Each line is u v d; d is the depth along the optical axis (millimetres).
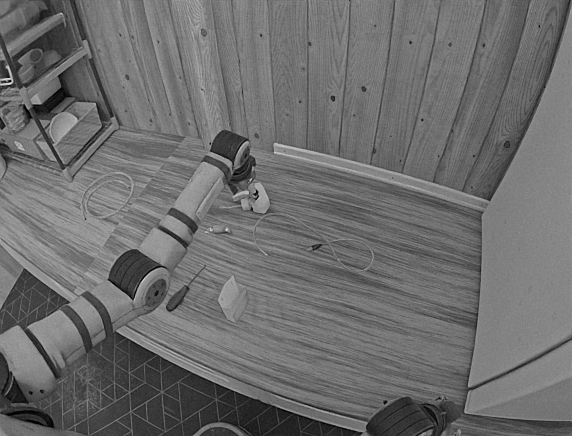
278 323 728
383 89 753
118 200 995
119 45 911
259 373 659
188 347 698
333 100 835
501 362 472
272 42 758
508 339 480
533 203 522
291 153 1030
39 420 265
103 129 1188
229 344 702
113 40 899
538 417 449
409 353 660
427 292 747
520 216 577
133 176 1057
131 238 888
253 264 824
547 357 330
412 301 737
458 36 557
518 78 553
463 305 715
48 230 936
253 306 756
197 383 1463
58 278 824
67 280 820
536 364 352
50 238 915
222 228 866
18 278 1836
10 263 1747
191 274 813
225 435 1091
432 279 766
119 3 773
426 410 359
